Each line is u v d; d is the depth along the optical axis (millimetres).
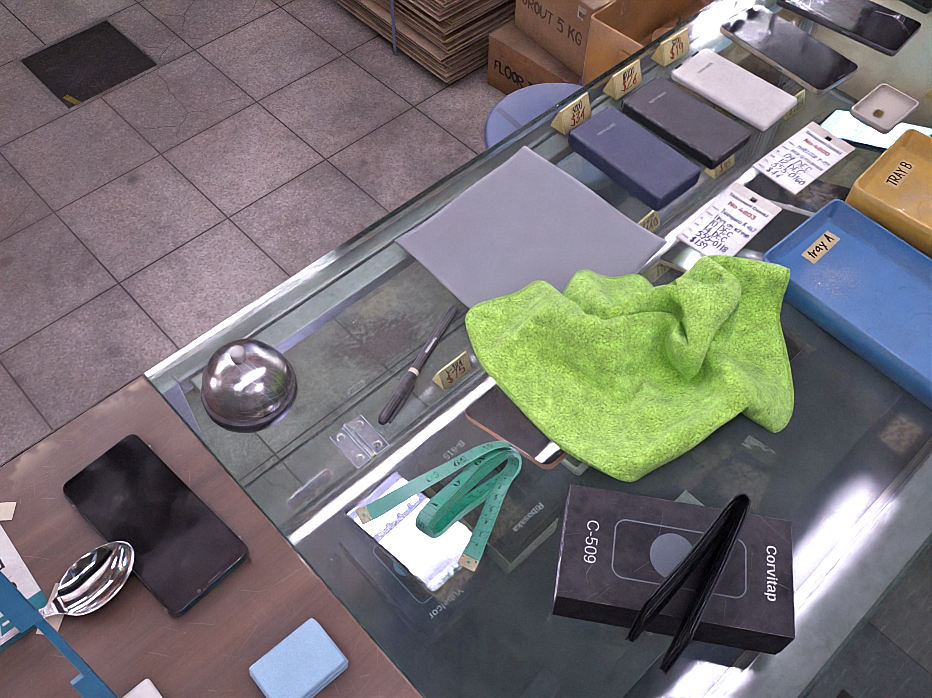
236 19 2610
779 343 834
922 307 861
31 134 2322
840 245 905
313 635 662
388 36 2531
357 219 2164
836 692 1545
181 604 681
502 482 732
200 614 687
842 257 896
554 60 2267
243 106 2393
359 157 2287
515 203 937
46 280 2046
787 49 1076
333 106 2397
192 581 692
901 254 880
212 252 2099
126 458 753
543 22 2239
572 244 906
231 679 660
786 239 872
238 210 2177
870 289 873
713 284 774
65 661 666
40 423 1832
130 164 2263
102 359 1923
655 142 961
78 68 2472
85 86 2431
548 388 799
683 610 647
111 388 1882
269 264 2080
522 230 916
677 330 784
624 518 688
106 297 2020
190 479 752
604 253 899
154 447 769
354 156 2289
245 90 2431
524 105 1736
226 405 756
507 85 2397
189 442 772
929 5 1129
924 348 833
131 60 2496
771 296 843
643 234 914
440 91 2437
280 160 2277
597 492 700
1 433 1817
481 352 824
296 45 2544
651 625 668
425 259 891
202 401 783
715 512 692
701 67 1053
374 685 658
